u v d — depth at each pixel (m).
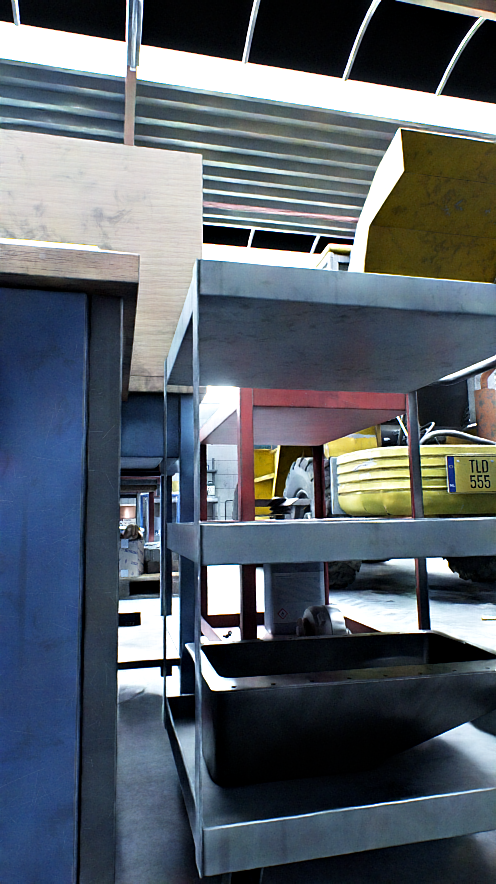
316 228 7.935
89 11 4.881
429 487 3.073
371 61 5.472
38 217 1.395
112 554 0.673
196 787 0.662
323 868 0.848
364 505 3.244
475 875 0.826
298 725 0.827
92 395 0.693
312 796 0.795
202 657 0.937
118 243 1.432
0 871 0.587
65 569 0.642
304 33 5.194
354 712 0.848
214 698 0.838
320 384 1.219
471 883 0.808
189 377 1.139
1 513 0.635
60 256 0.668
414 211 3.824
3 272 0.651
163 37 5.111
